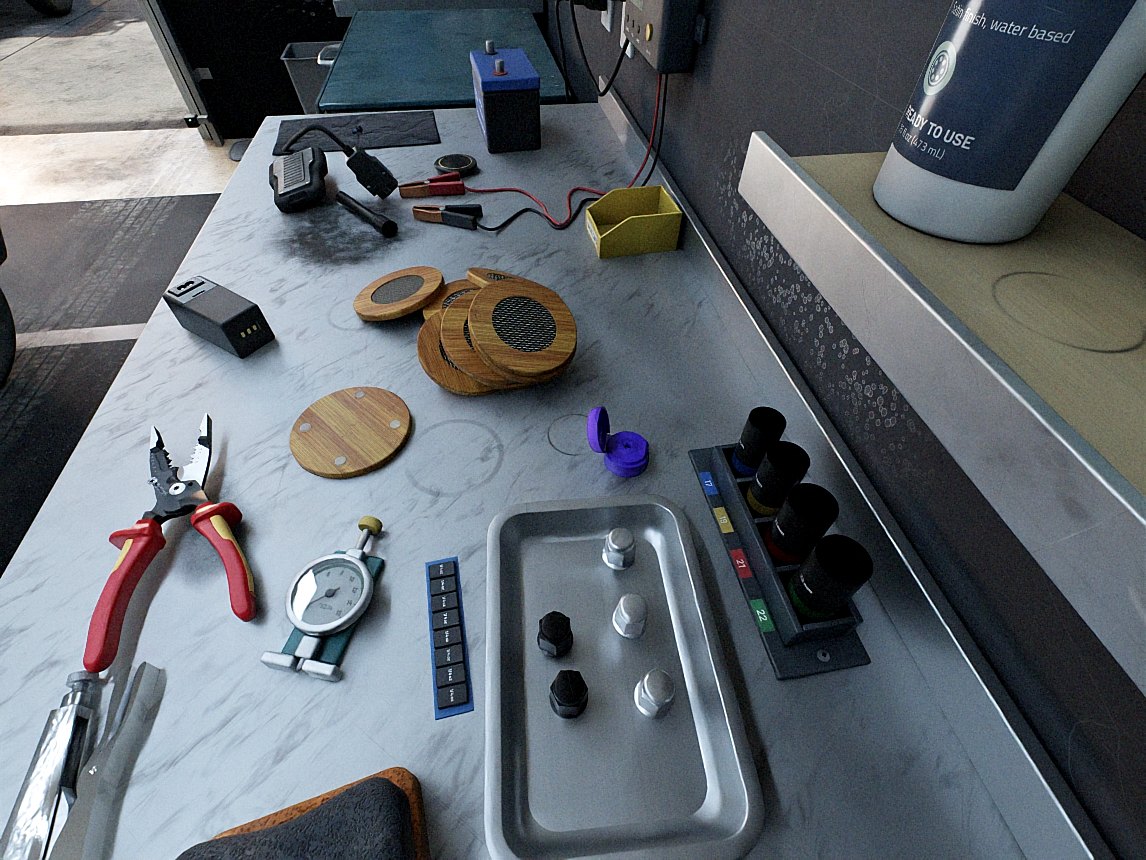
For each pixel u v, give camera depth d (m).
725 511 0.409
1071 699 0.260
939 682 0.323
